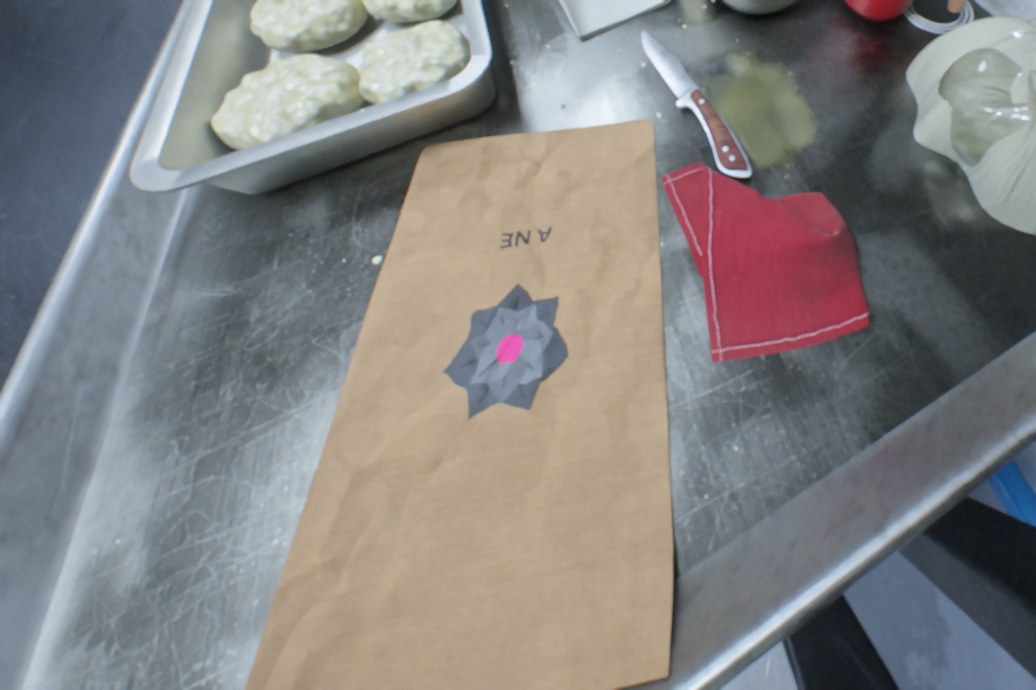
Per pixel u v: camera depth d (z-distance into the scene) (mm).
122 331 297
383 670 211
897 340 300
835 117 414
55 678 210
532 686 206
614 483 253
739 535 241
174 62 370
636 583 226
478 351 293
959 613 760
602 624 216
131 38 1095
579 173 376
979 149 353
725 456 262
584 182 371
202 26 397
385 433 266
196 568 233
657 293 316
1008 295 317
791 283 313
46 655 215
